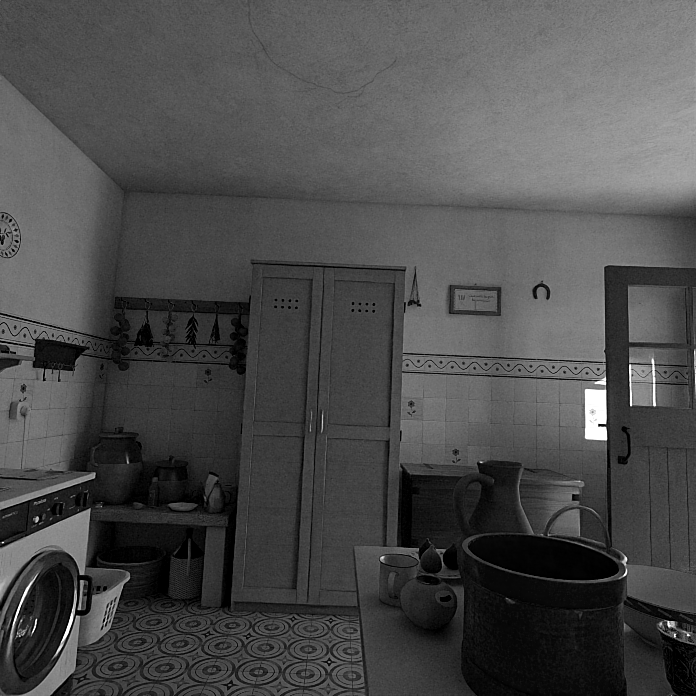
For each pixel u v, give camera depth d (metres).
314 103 2.214
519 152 2.565
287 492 2.659
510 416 3.166
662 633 0.714
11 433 2.269
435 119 2.298
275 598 2.592
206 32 1.804
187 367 3.180
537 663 0.647
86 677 1.961
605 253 3.292
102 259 3.054
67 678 1.748
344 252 3.276
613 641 0.659
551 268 3.278
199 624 2.446
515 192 3.052
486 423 3.161
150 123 2.442
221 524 2.656
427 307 3.241
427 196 3.171
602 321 3.243
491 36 1.762
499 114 2.236
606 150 2.507
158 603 2.664
